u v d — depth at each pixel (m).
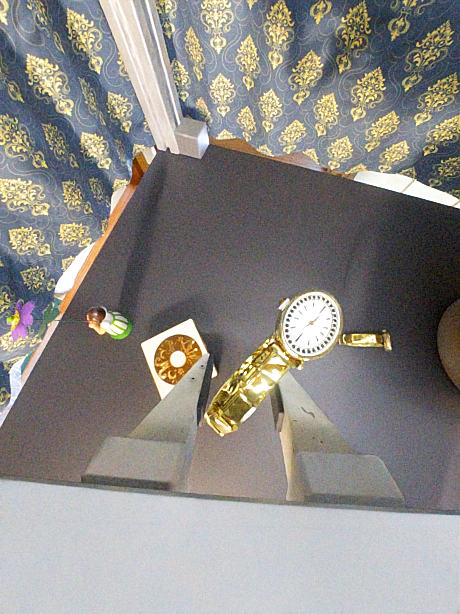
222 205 0.328
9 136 0.186
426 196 0.916
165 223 0.324
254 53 0.249
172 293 0.294
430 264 0.288
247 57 0.258
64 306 1.205
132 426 0.253
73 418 0.258
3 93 0.179
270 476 0.233
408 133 0.270
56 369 0.275
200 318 0.283
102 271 0.308
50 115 0.228
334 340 0.086
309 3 0.194
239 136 0.359
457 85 0.217
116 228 0.326
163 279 0.300
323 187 0.328
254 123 0.320
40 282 0.281
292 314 0.088
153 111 0.306
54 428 0.256
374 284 0.284
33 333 0.271
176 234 0.318
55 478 0.242
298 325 0.087
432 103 0.236
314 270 0.293
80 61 0.237
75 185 0.261
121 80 0.276
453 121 0.248
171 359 0.259
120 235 0.323
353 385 0.253
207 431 0.248
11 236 0.232
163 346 0.263
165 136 0.344
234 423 0.079
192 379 0.084
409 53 0.198
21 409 0.263
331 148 0.308
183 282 0.298
